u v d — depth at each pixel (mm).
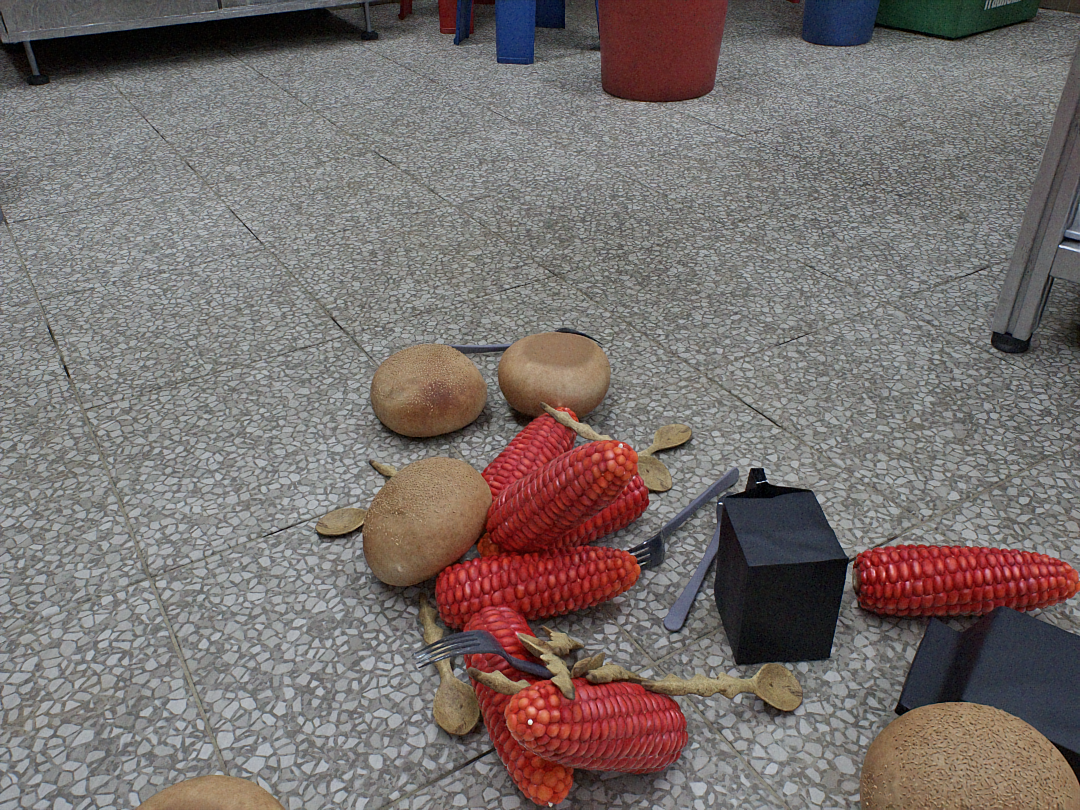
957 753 549
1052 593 725
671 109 1934
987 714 567
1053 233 1015
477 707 681
